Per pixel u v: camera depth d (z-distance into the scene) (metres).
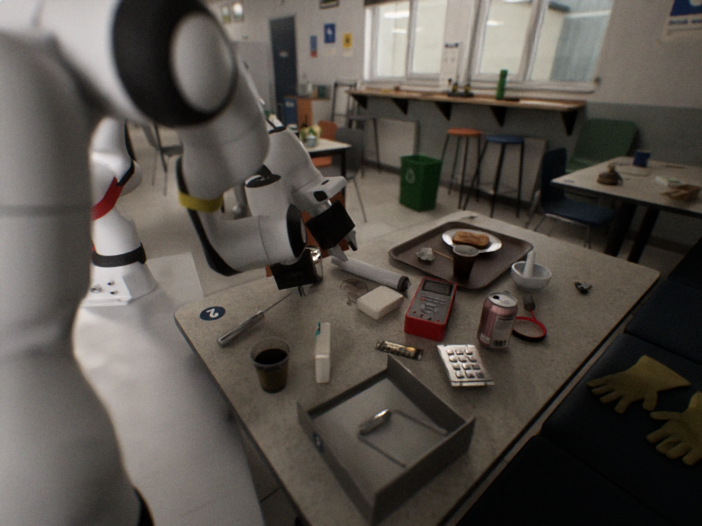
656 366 1.116
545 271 0.988
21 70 0.223
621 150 2.960
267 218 0.637
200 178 0.476
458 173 4.065
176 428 0.679
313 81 5.922
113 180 0.938
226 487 0.585
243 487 0.586
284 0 5.908
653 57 2.722
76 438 0.255
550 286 0.997
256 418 0.599
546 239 1.286
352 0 4.812
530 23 3.376
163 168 5.107
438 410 0.592
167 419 0.697
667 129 2.774
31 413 0.256
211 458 0.628
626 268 1.101
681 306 1.435
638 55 2.784
